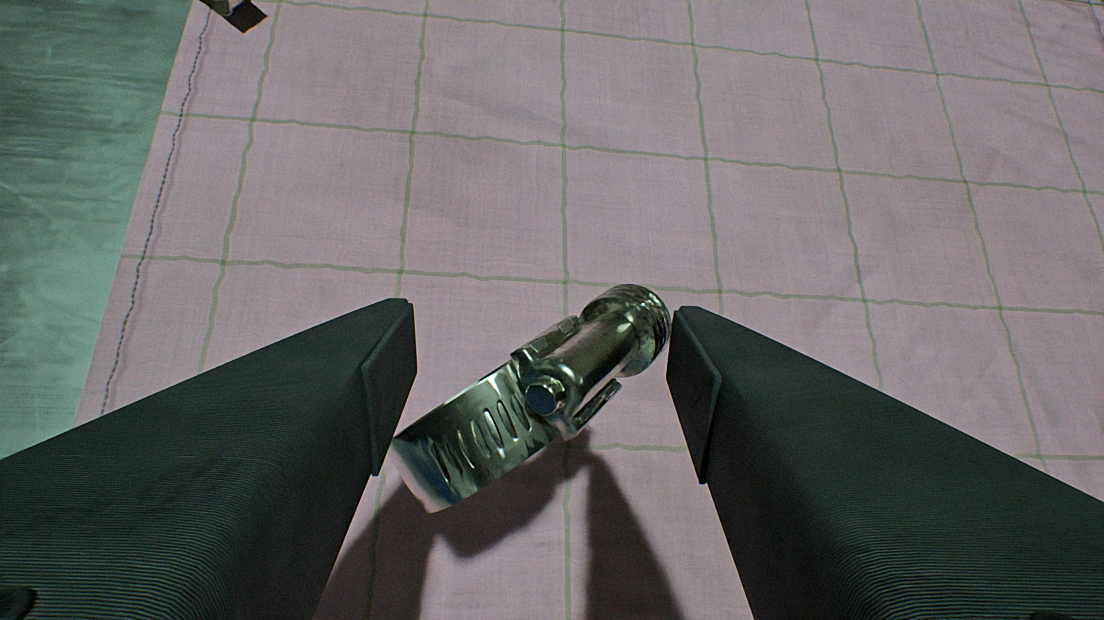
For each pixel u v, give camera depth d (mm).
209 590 53
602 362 110
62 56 280
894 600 51
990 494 65
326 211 269
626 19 332
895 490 65
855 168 317
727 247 290
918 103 339
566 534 235
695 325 116
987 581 53
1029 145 339
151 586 50
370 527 227
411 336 126
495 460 106
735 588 236
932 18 365
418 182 280
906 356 282
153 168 265
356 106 290
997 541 58
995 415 277
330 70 295
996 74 356
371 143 284
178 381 236
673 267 282
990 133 339
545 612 224
